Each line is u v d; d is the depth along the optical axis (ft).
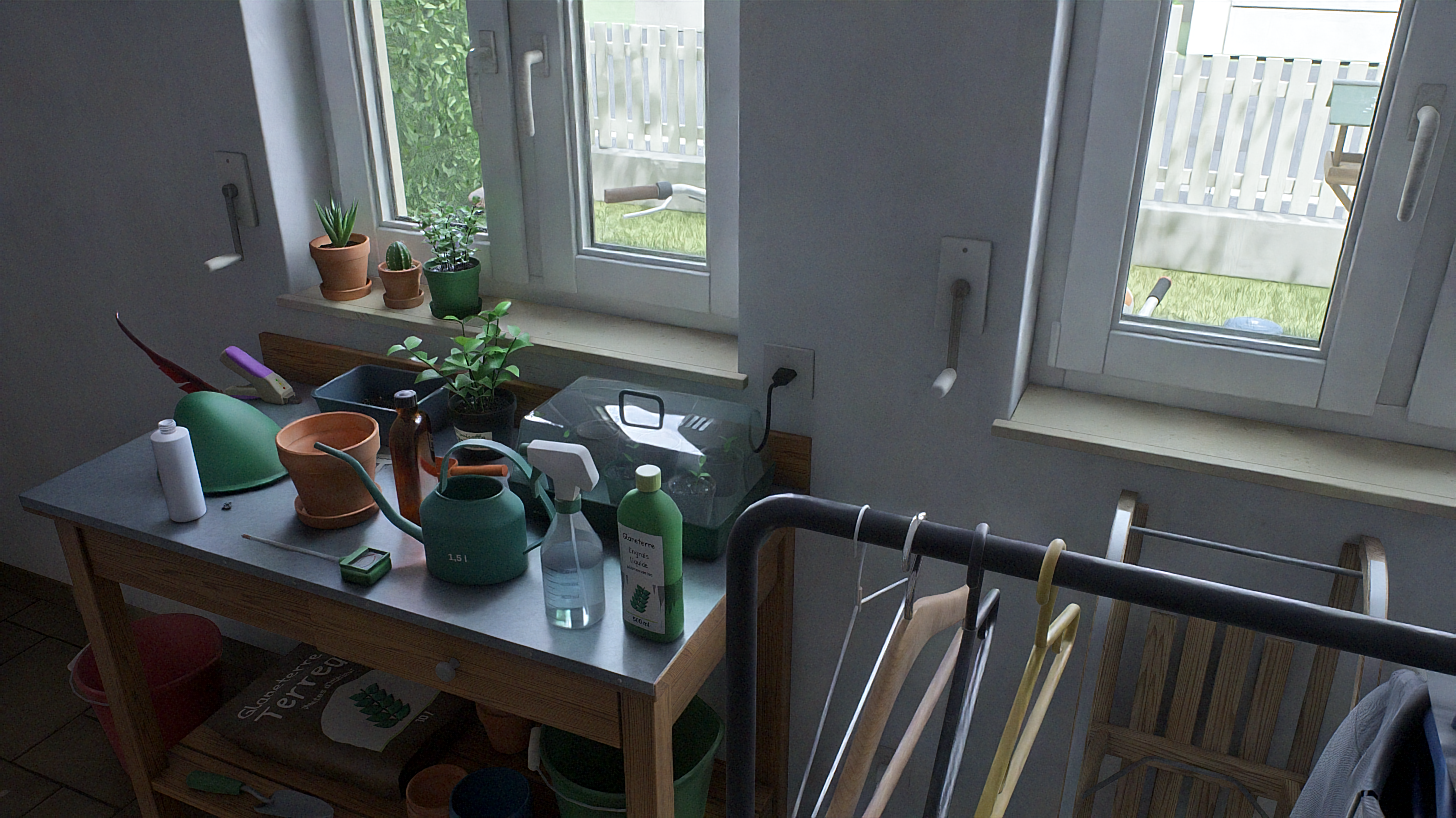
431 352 6.818
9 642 9.290
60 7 6.961
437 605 4.980
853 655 6.396
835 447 5.899
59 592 9.663
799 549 6.258
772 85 5.259
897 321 5.470
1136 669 5.682
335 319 7.044
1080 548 5.545
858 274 5.457
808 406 5.868
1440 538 4.824
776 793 6.717
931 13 4.837
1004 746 2.401
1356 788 2.783
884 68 5.013
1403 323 4.999
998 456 5.532
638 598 4.683
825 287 5.557
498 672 5.012
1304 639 2.270
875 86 5.061
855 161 5.238
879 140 5.151
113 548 5.959
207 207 7.121
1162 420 5.428
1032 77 4.766
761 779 6.723
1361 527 4.943
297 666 7.519
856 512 2.621
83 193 7.555
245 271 7.207
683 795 5.665
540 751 5.756
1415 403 5.048
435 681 5.223
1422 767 2.680
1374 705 2.845
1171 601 2.353
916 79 4.973
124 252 7.619
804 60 5.149
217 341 7.585
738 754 3.059
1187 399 5.529
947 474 5.688
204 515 5.695
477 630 4.812
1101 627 4.737
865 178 5.251
